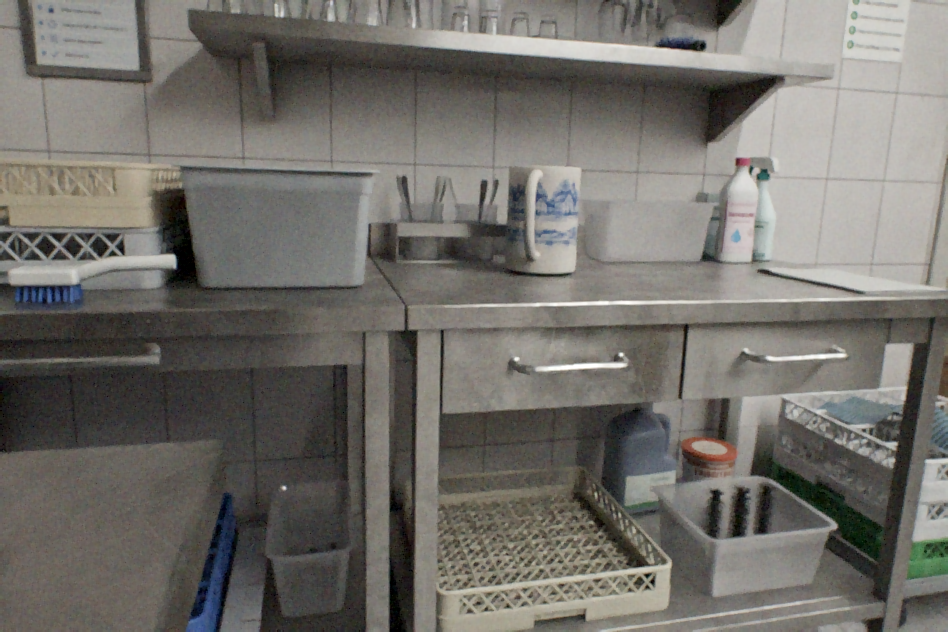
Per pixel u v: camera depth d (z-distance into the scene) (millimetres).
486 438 1848
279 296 1047
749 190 1665
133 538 345
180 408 1634
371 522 1093
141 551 334
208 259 1069
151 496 390
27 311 885
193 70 1494
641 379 1165
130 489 398
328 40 1275
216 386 1645
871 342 1270
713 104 1783
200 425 1654
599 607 1327
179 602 316
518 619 1287
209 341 982
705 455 1792
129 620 282
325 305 985
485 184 1531
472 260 1571
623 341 1142
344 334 1028
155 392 1613
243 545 1517
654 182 1815
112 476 414
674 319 1119
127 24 1442
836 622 1393
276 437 1706
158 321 924
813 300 1179
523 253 1353
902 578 1408
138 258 974
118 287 1058
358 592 1397
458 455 1838
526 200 1267
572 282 1288
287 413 1701
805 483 1872
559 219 1333
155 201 1085
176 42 1475
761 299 1156
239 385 1658
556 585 1405
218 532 1577
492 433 1849
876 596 1437
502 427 1853
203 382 1635
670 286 1274
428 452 1092
